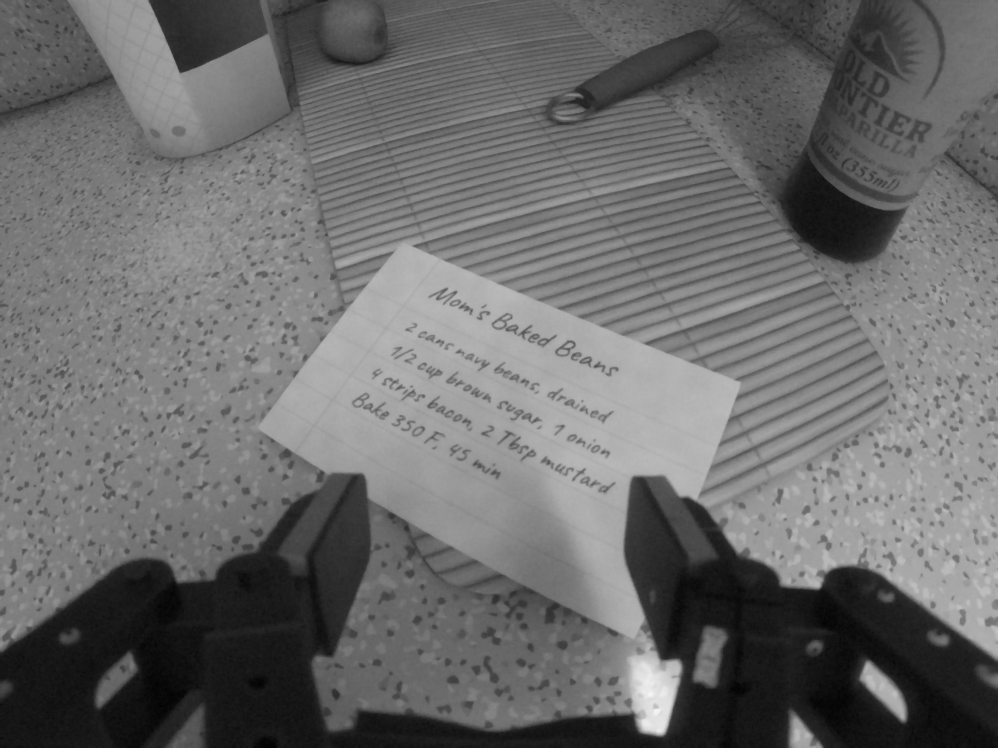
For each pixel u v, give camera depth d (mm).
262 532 182
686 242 238
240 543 179
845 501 180
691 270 230
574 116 275
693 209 249
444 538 175
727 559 80
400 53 335
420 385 204
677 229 242
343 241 243
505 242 240
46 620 57
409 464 189
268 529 182
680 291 224
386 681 156
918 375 205
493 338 214
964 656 52
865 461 187
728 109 303
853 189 203
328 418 198
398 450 191
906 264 238
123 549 176
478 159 270
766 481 181
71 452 197
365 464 189
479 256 236
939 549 166
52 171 310
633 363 205
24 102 362
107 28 217
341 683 156
